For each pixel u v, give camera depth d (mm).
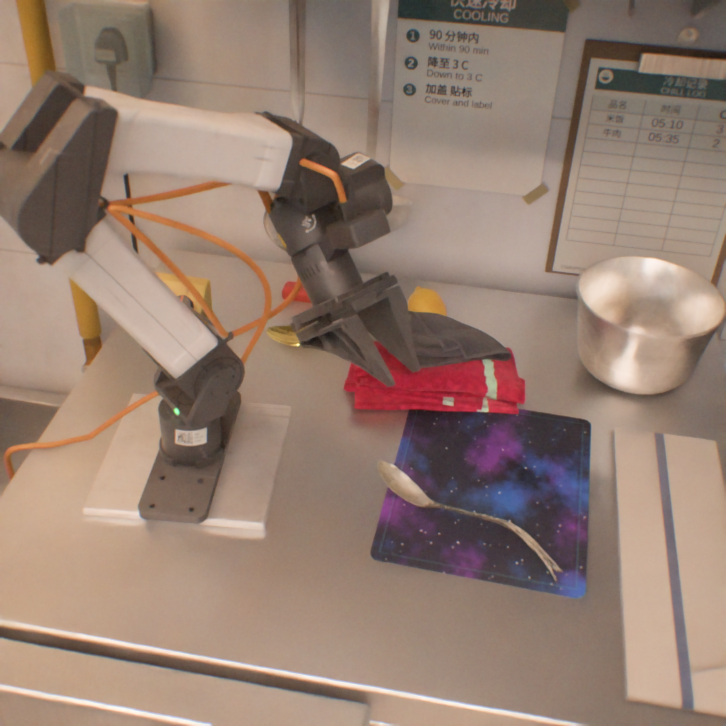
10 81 1269
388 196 953
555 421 1081
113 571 891
